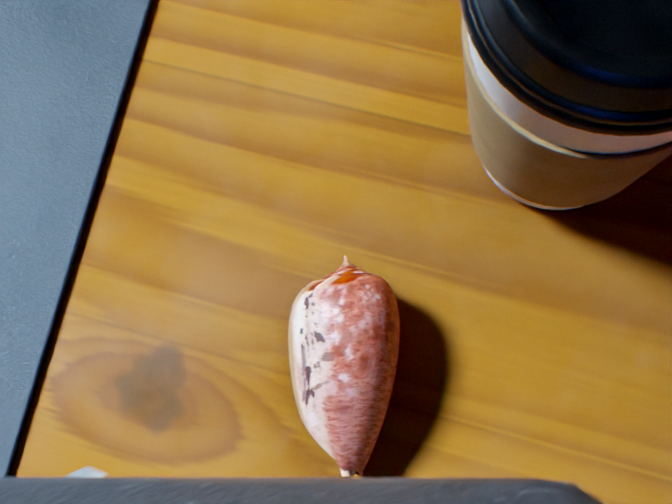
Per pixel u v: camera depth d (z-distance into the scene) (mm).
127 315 319
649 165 246
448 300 306
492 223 307
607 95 203
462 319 305
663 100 202
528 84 211
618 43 201
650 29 201
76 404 318
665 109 205
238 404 311
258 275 315
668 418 294
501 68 214
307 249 314
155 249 320
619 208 302
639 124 208
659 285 298
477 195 308
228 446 310
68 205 323
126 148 325
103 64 326
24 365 319
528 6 201
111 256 322
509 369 301
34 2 332
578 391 298
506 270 305
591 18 202
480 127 263
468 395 302
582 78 201
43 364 321
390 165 313
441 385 303
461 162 310
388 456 303
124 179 324
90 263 323
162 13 329
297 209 315
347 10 320
